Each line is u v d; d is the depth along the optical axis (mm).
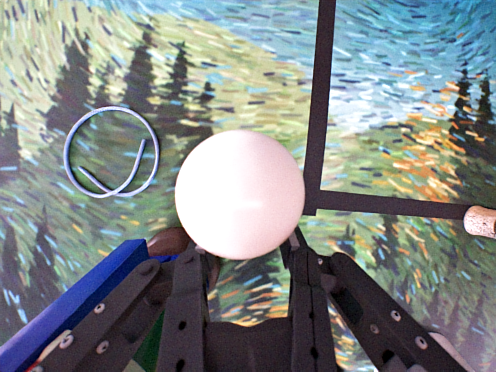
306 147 190
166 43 179
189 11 179
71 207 177
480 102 202
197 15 180
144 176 181
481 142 203
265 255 191
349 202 194
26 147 172
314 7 186
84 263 180
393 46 193
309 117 189
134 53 177
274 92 187
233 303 190
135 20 176
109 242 181
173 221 184
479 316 211
